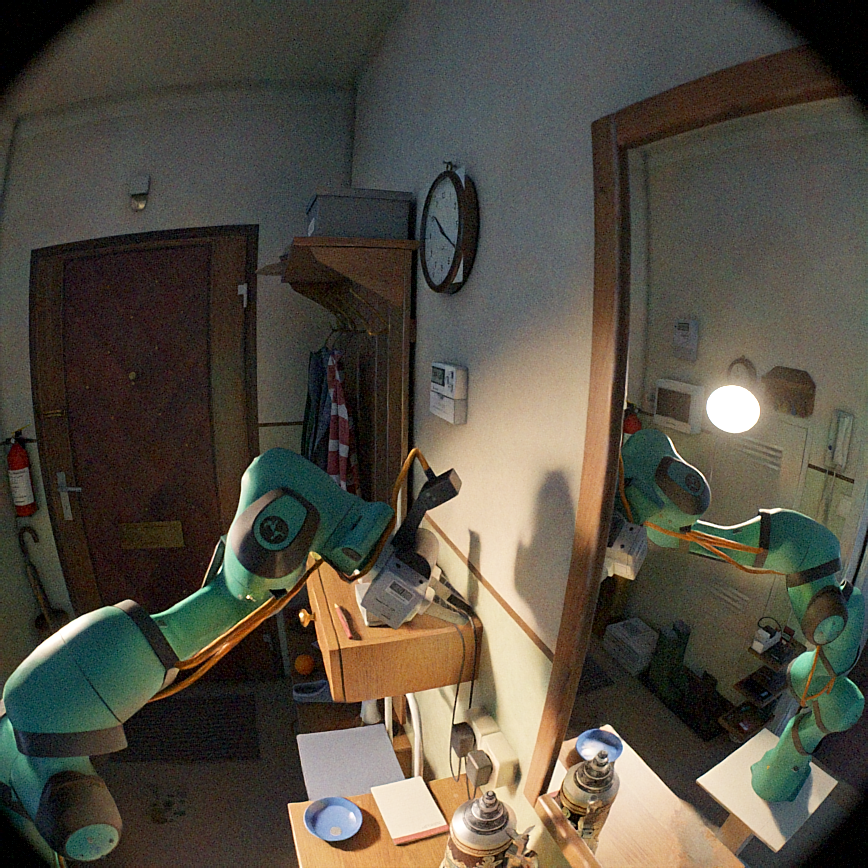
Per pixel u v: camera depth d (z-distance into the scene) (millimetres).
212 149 1573
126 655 365
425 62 884
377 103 1330
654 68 318
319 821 714
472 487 811
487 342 724
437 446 964
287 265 1234
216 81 1460
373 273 986
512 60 547
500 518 717
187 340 1716
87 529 1738
